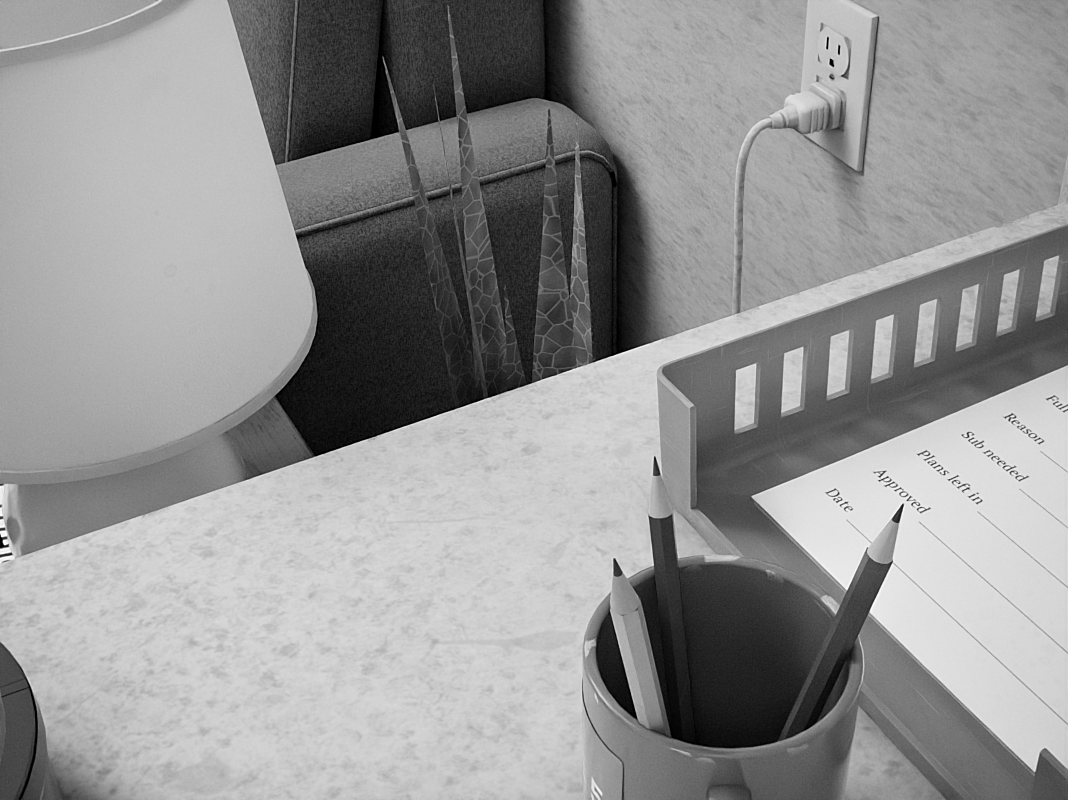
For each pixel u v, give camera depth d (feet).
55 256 2.177
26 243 2.158
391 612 1.999
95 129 2.123
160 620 2.000
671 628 1.585
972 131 3.120
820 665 1.492
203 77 2.242
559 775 1.779
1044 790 1.528
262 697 1.889
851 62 3.382
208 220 2.300
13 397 2.273
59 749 1.832
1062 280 2.342
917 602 1.944
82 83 2.088
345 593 2.029
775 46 3.654
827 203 3.663
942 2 3.079
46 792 1.610
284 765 1.803
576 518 2.131
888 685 1.851
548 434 2.279
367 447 2.270
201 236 2.297
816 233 3.744
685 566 1.591
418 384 4.446
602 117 4.563
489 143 4.309
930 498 2.098
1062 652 1.866
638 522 2.120
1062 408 2.242
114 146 2.148
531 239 4.350
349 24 4.301
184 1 2.179
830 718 1.418
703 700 1.716
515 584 2.032
